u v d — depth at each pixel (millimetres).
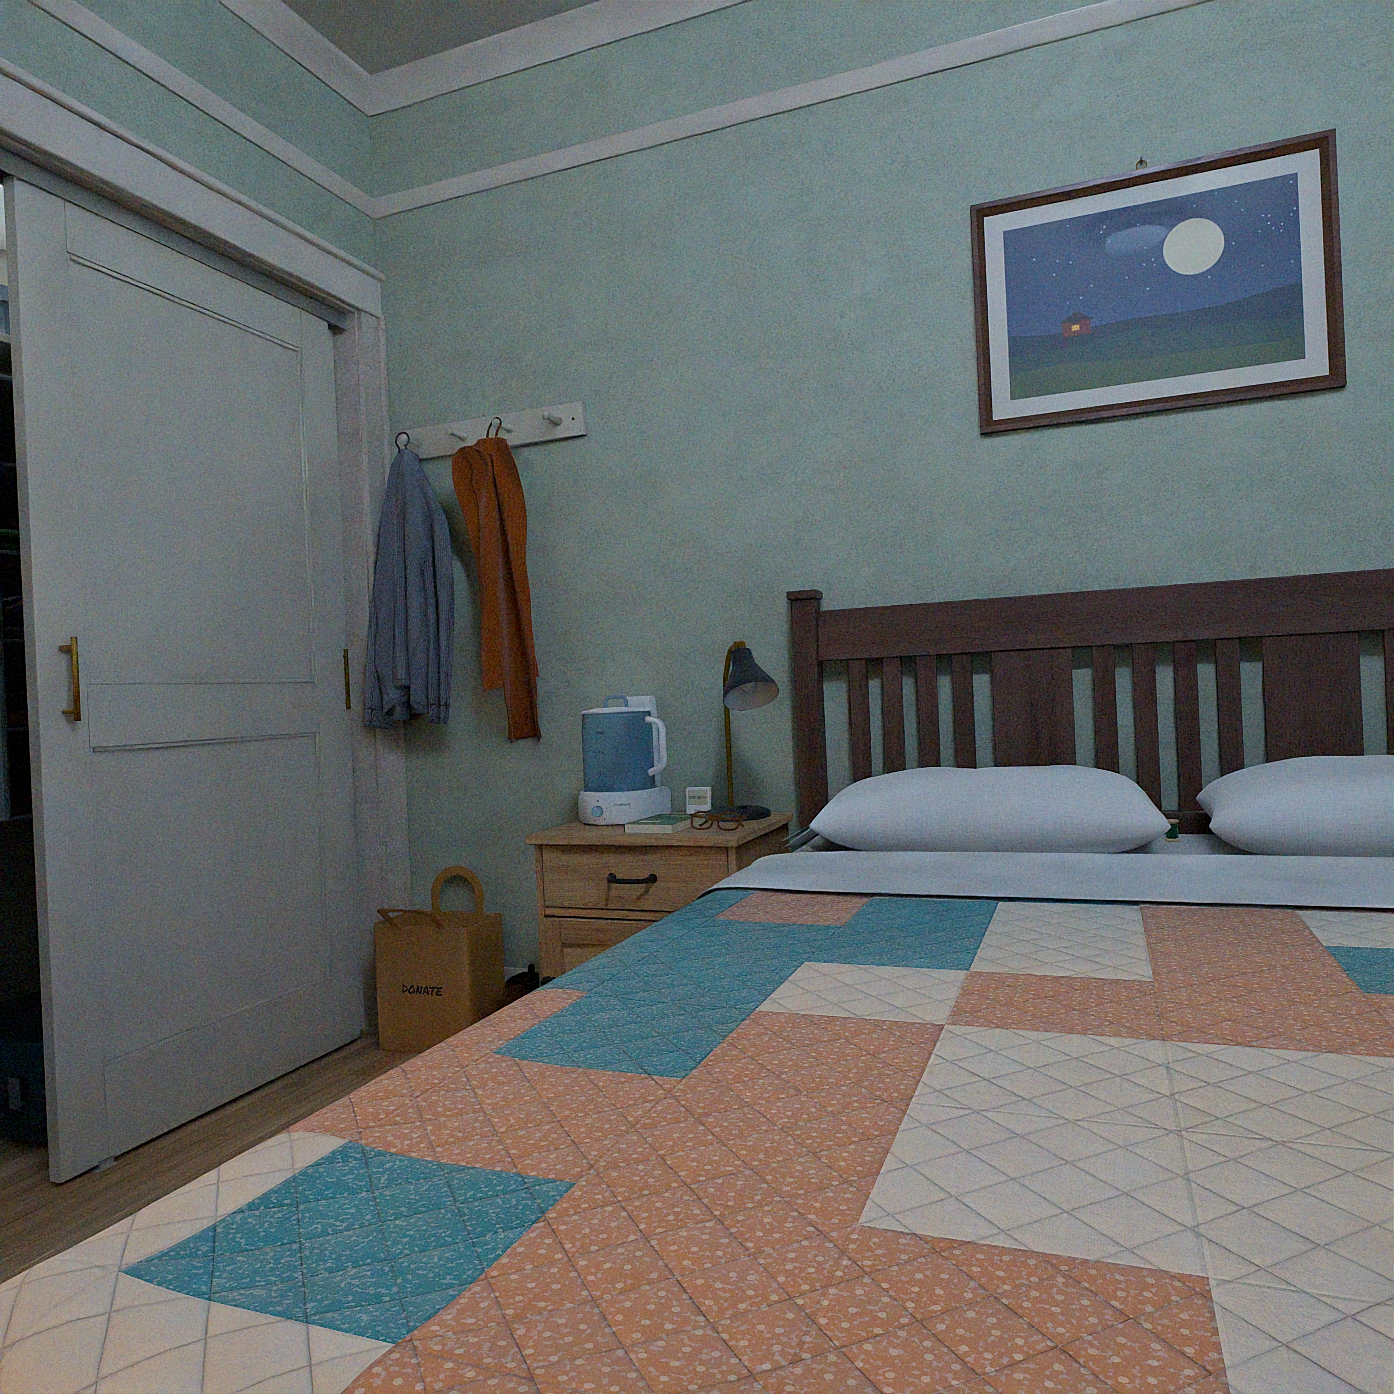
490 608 2665
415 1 2580
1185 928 1289
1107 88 2232
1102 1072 832
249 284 2538
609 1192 667
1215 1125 725
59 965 2011
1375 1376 462
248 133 2498
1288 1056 848
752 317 2537
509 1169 706
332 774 2749
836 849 2100
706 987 1124
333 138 2805
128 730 2176
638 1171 694
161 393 2302
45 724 2005
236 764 2458
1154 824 1735
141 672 2224
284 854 2590
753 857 2201
